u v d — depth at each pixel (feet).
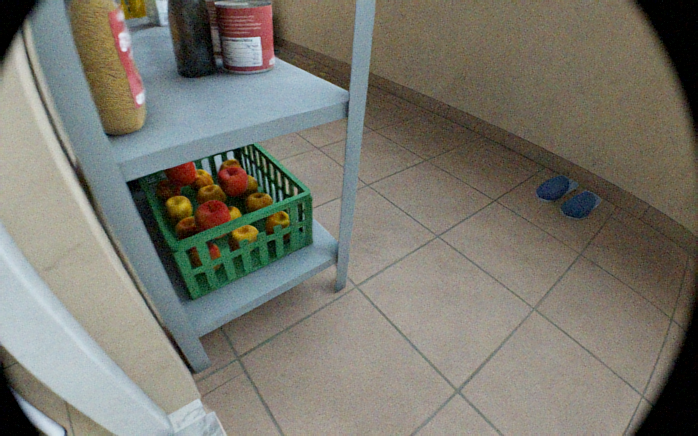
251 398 2.022
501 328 2.493
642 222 3.642
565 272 2.976
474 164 4.443
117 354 1.360
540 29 3.844
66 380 1.094
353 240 3.184
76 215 0.948
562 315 2.593
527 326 2.510
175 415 1.884
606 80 3.460
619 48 3.194
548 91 4.085
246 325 2.427
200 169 2.967
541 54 3.966
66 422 1.748
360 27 1.413
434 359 2.285
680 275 2.953
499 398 2.069
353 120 1.713
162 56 2.222
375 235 3.254
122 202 1.188
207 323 1.925
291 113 1.485
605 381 2.129
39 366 0.983
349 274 2.854
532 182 4.175
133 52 2.334
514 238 3.315
